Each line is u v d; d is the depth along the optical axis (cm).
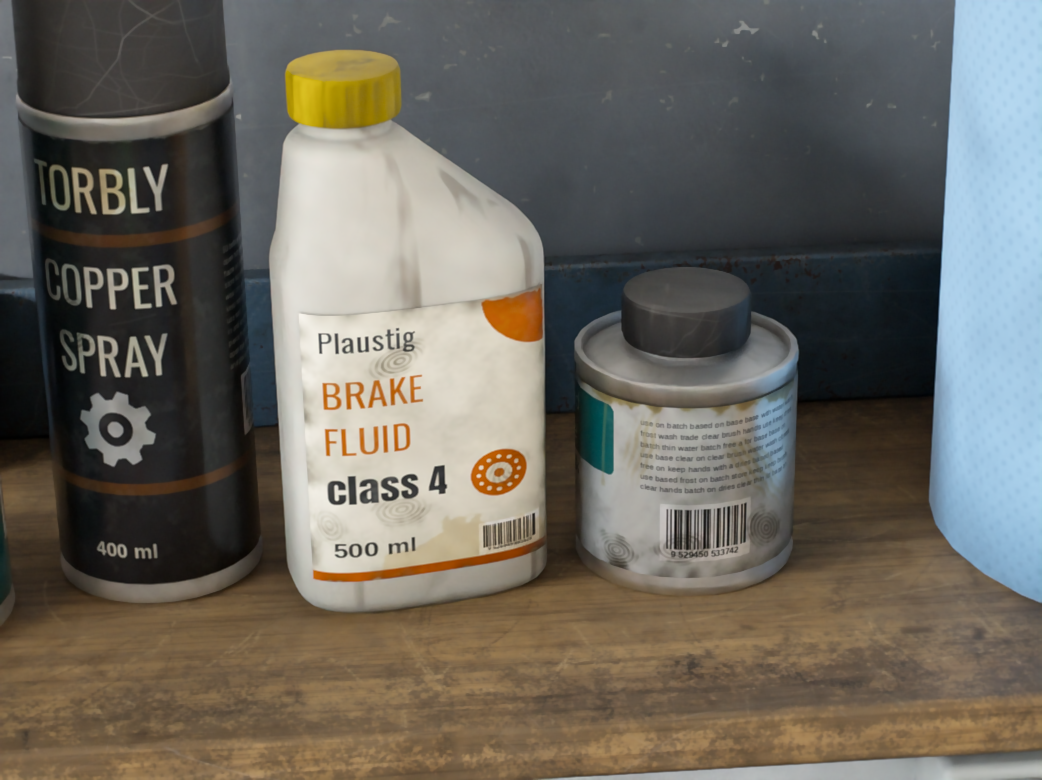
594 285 92.7
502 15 90.2
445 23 90.2
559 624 79.8
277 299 77.7
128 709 75.5
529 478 80.3
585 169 92.8
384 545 79.4
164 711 75.3
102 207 76.0
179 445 79.4
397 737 74.1
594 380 80.0
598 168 92.8
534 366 79.0
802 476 89.4
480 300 77.1
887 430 92.9
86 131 75.1
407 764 74.4
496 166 92.5
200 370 78.9
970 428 81.6
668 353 79.7
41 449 92.6
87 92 74.6
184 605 81.4
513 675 77.0
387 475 78.5
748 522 80.8
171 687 76.6
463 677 76.9
